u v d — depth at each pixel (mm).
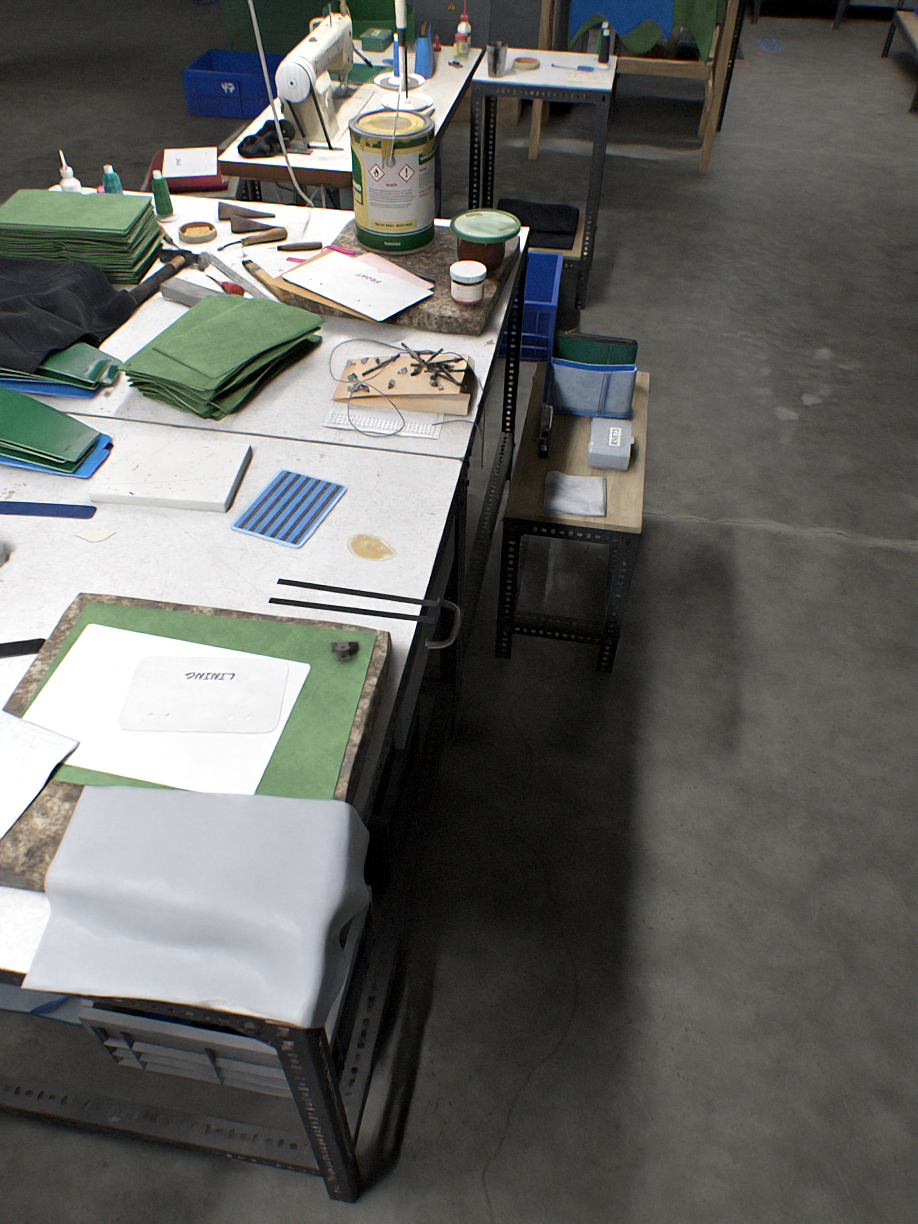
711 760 2055
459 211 4103
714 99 4296
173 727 1095
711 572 2485
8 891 993
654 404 3050
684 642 2303
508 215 1962
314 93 2439
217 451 1519
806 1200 1463
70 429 1515
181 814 1010
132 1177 1468
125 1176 1468
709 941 1761
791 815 1959
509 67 3086
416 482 1504
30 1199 1444
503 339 3185
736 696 2185
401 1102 1553
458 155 4576
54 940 951
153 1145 1500
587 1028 1643
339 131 2630
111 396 1662
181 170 3011
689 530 2605
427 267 1966
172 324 1727
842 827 1941
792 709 2160
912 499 2723
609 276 3690
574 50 4820
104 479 1462
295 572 1350
